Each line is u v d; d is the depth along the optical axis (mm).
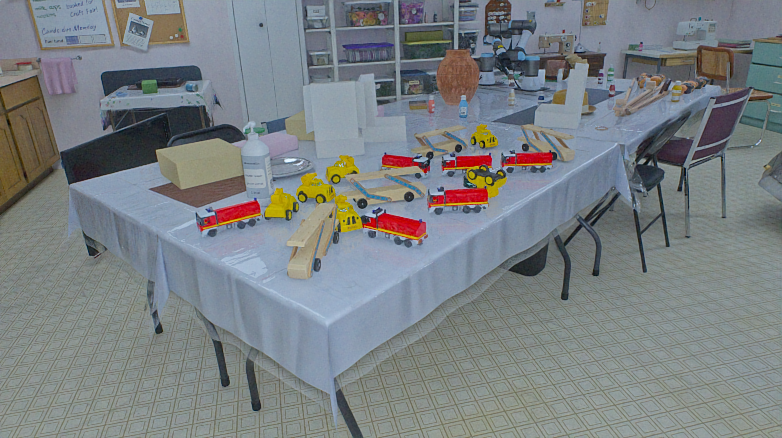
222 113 5054
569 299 2499
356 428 1476
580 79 2447
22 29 4424
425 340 2246
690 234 3099
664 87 3149
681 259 2820
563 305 2453
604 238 3094
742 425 1742
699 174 4075
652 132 2530
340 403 1473
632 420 1783
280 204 1596
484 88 3728
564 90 2933
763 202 3508
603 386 1942
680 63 5283
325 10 4903
